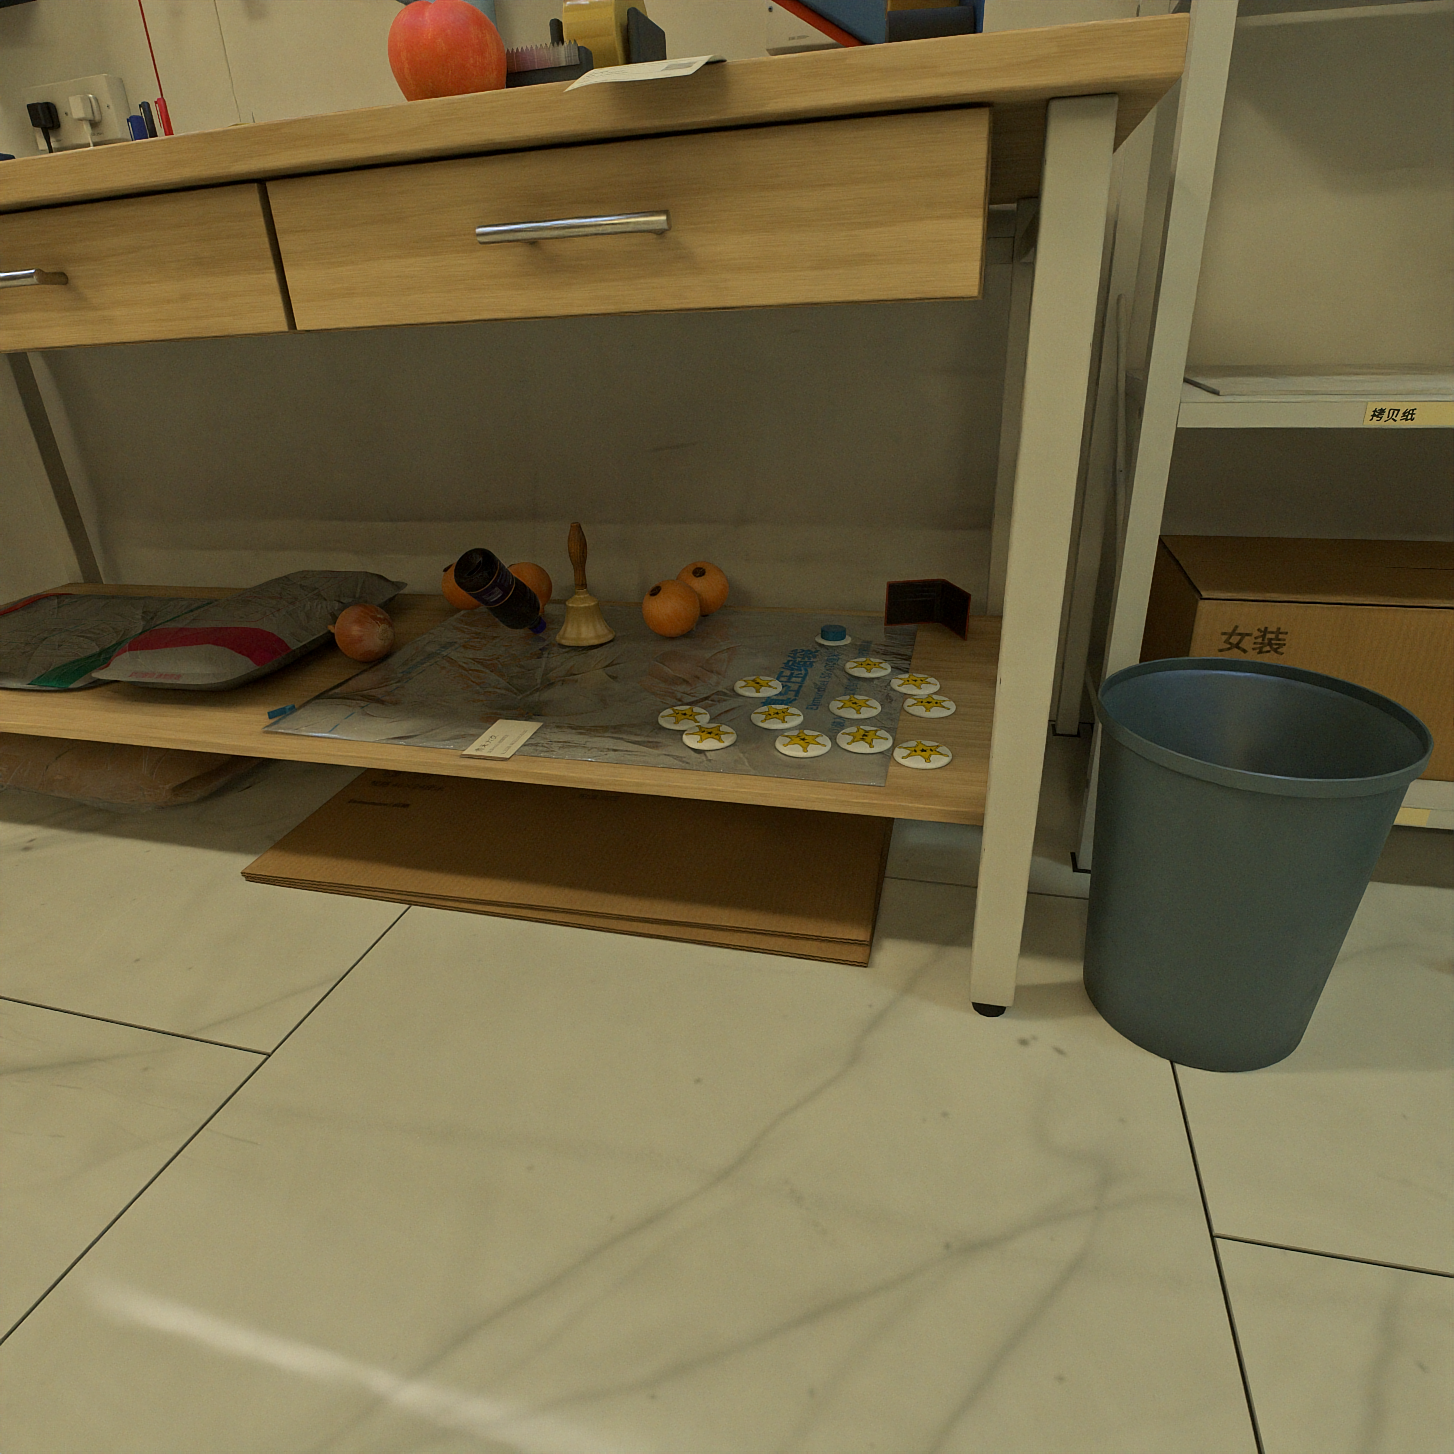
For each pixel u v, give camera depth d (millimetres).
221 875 1102
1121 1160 684
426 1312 600
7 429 1684
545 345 1354
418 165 625
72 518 1646
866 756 886
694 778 860
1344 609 900
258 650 1110
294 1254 641
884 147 550
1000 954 791
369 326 702
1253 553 1067
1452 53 955
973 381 1225
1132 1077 757
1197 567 1022
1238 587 949
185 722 1039
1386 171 1014
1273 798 626
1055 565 638
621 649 1196
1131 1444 510
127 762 1243
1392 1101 719
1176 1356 553
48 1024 870
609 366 1343
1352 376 910
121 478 1664
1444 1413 513
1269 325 1109
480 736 965
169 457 1616
